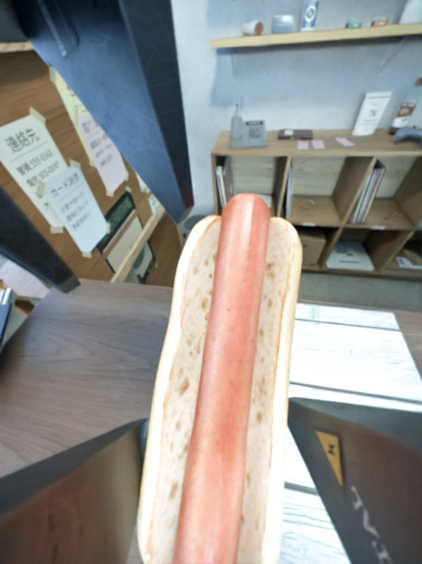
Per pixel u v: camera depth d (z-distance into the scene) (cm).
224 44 89.4
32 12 6.7
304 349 36.2
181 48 108.1
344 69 104.4
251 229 7.1
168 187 7.4
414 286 153.3
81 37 5.9
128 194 82.6
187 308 7.7
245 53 105.8
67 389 34.2
